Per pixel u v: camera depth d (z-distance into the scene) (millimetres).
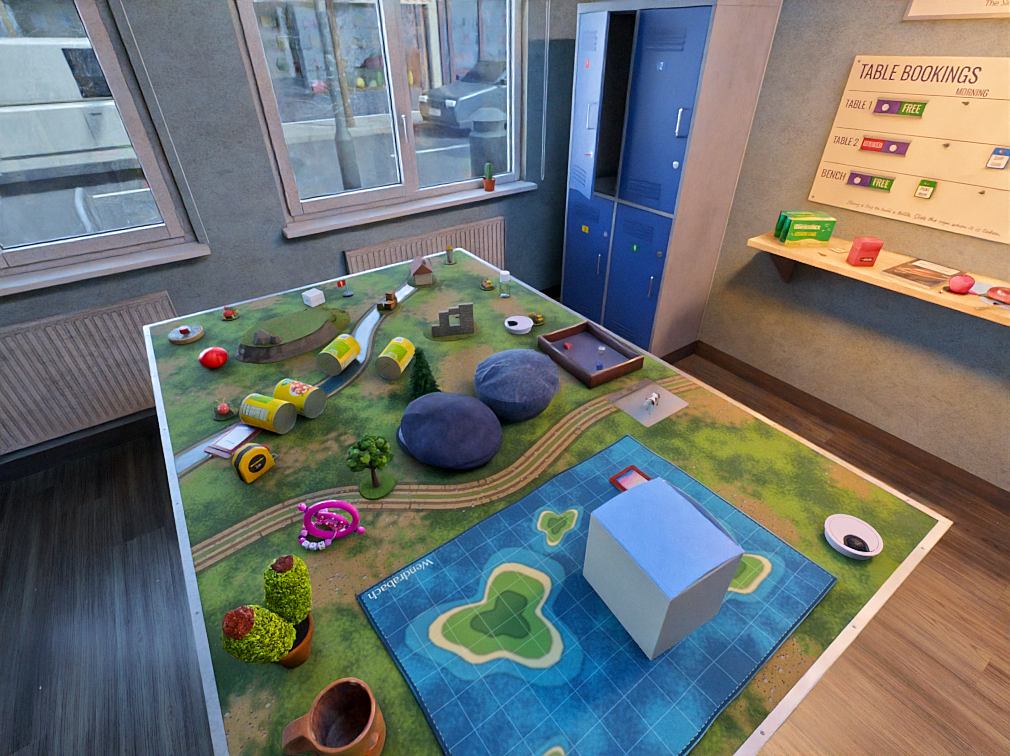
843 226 2183
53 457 2339
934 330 2035
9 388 2079
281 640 656
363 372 1376
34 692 1535
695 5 1952
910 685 1512
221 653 750
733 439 1126
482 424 1076
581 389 1294
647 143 2350
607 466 1058
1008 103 1641
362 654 745
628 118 2392
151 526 2055
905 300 2084
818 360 2473
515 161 3093
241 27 2044
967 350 1967
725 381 2844
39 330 2046
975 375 1973
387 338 1530
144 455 2409
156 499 2176
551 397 1179
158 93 1952
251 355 1423
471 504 981
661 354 2871
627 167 2495
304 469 1069
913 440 2238
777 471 1042
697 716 667
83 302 2129
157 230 2186
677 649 742
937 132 1809
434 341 1510
